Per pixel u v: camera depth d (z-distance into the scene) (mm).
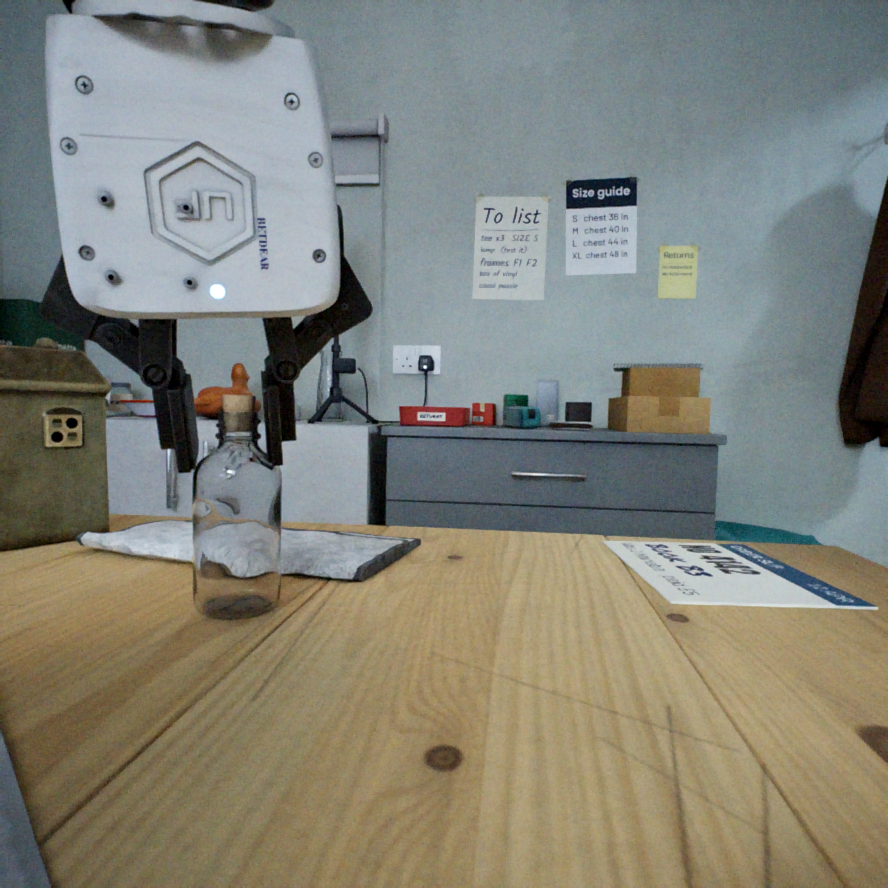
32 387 409
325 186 245
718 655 259
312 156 239
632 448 1478
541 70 1832
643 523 1485
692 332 1827
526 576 372
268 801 157
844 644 275
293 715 200
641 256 1831
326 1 1889
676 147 1804
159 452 1595
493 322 1888
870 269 1669
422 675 232
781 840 147
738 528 1811
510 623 290
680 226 1814
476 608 311
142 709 203
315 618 291
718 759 180
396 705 208
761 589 351
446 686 223
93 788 162
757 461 1828
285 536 429
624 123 1815
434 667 239
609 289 1846
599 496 1492
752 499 1835
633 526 1488
